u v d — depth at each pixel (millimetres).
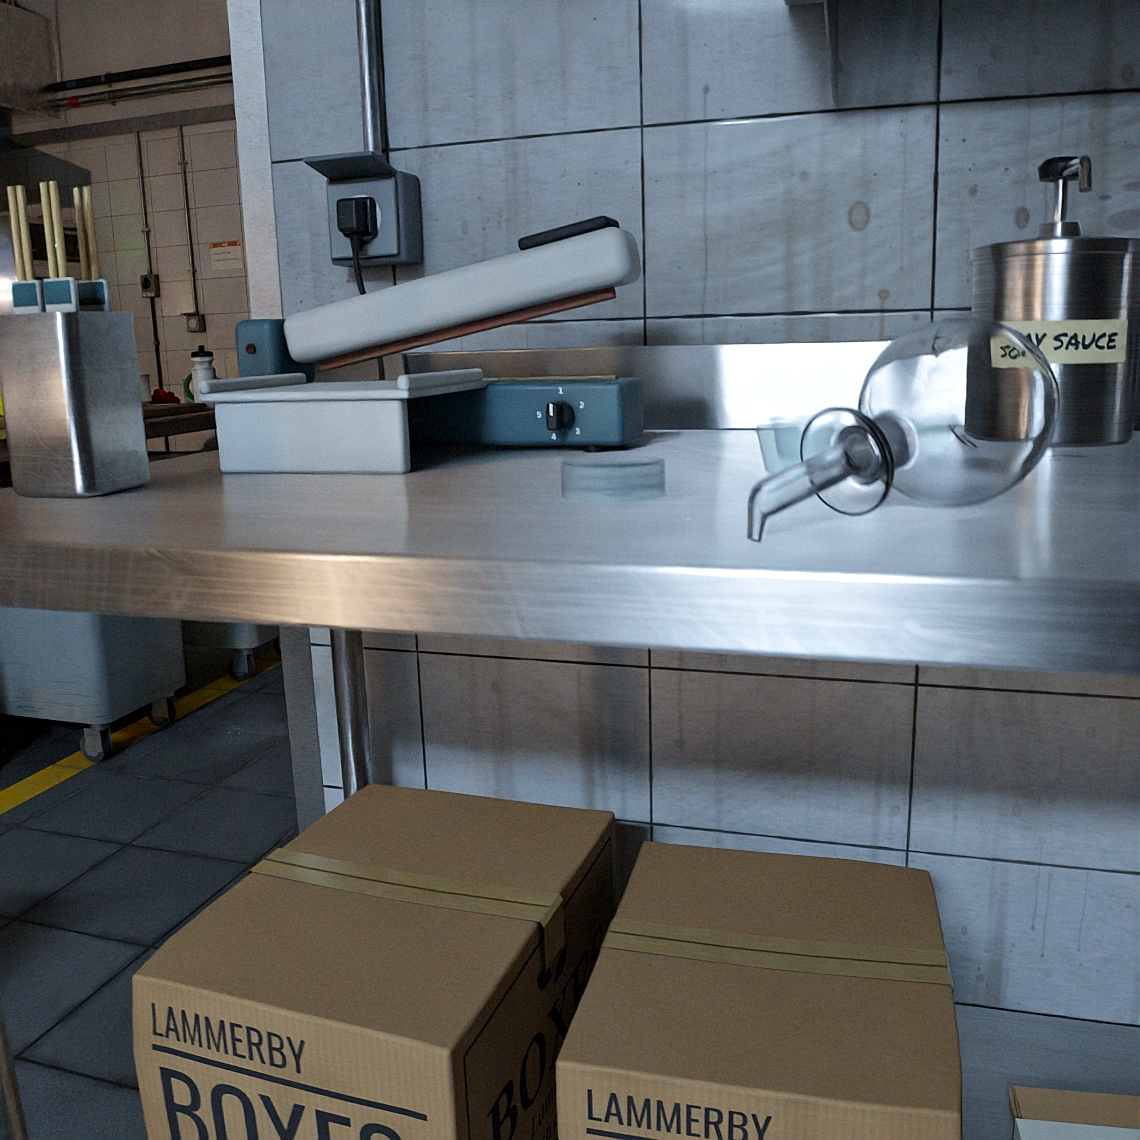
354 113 1182
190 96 5726
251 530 576
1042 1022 1107
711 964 858
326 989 786
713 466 796
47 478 730
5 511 680
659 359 1104
